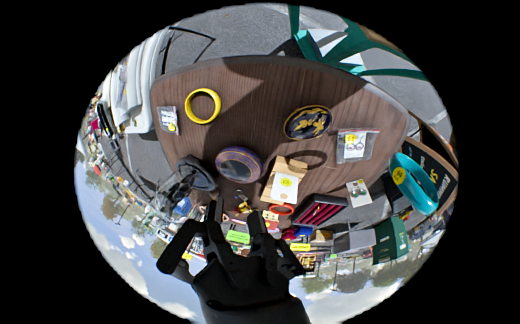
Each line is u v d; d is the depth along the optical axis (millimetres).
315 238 2167
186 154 277
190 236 64
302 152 220
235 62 116
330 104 146
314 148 208
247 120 192
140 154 1589
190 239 61
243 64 119
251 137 215
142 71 85
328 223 2055
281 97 155
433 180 223
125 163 2269
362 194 205
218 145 240
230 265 57
